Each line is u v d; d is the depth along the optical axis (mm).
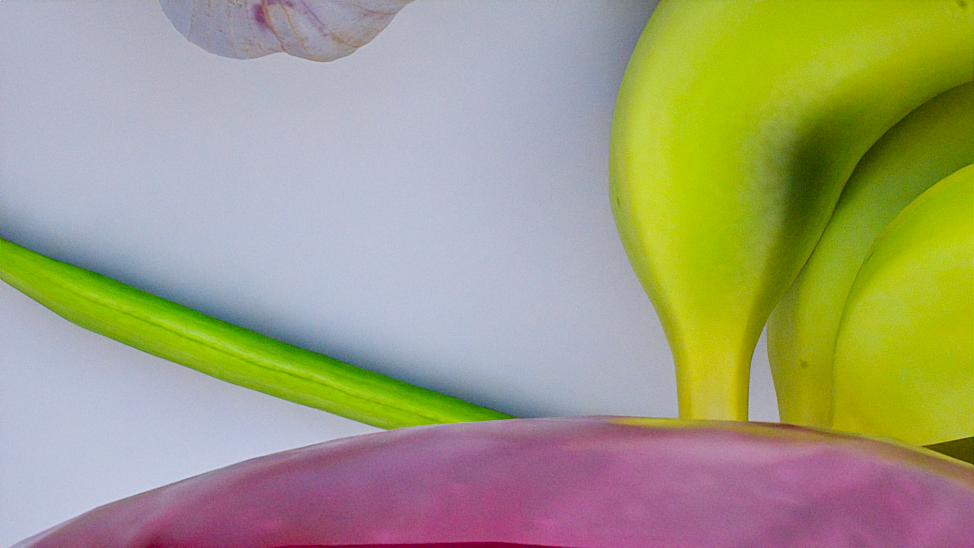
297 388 269
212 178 255
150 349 264
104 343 274
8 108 246
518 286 268
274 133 250
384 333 274
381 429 287
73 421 285
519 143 252
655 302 230
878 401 201
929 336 189
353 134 250
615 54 242
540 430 52
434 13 238
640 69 216
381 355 277
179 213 259
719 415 225
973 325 183
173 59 242
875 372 198
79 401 282
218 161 253
